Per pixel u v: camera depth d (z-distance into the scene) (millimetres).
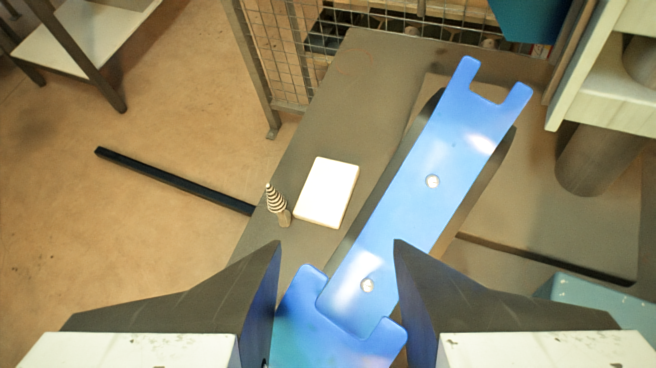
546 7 445
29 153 1902
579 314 84
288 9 1250
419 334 95
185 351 74
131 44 2209
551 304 88
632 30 312
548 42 479
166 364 71
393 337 112
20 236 1674
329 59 1397
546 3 441
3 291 1556
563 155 523
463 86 198
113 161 1780
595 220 512
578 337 75
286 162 644
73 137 1917
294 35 1334
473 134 207
